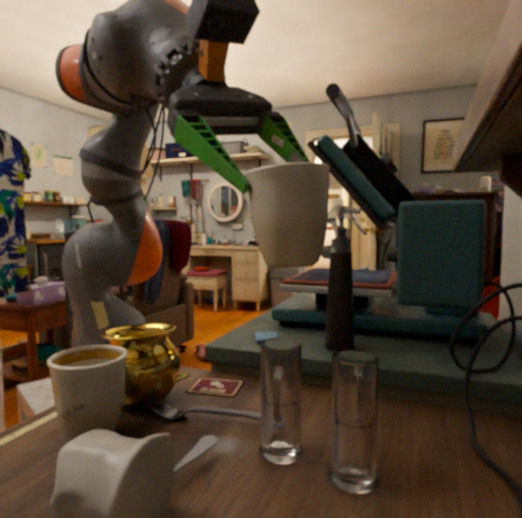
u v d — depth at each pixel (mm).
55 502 306
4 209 1712
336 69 3727
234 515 344
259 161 5063
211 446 419
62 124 4894
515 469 408
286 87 4211
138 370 512
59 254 4320
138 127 931
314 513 346
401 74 3852
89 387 434
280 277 4745
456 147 437
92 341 987
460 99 4180
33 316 2083
